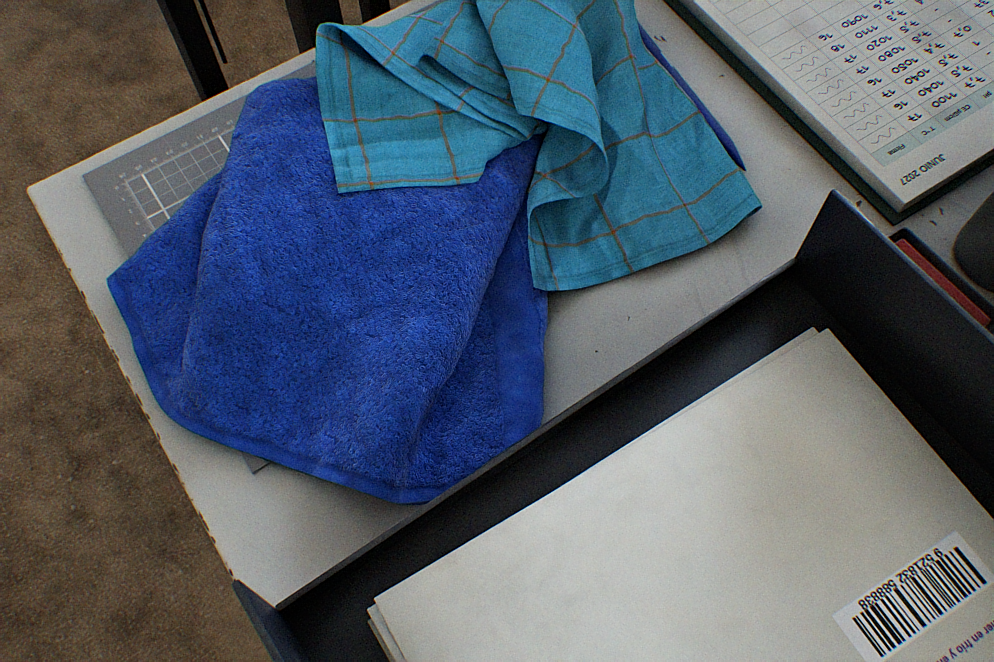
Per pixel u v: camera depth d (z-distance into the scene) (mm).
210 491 447
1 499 1222
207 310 448
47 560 1184
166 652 1130
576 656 315
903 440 349
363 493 445
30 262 1391
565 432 360
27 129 1509
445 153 499
